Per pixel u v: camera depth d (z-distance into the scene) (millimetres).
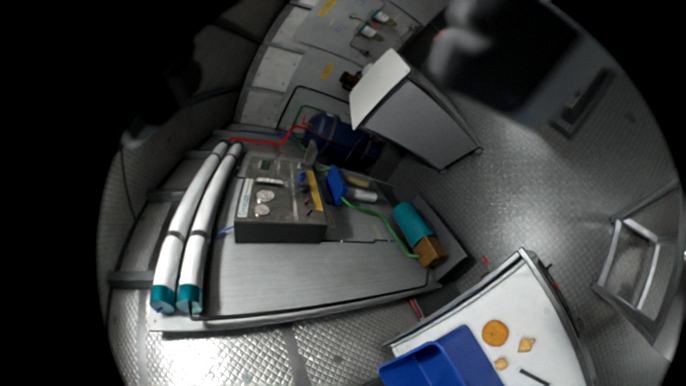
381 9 591
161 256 217
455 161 1286
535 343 289
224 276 420
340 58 1045
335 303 572
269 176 661
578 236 676
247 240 529
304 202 693
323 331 593
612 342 423
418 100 656
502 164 1009
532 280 308
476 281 1211
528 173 882
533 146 816
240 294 429
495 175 1060
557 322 257
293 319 498
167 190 344
